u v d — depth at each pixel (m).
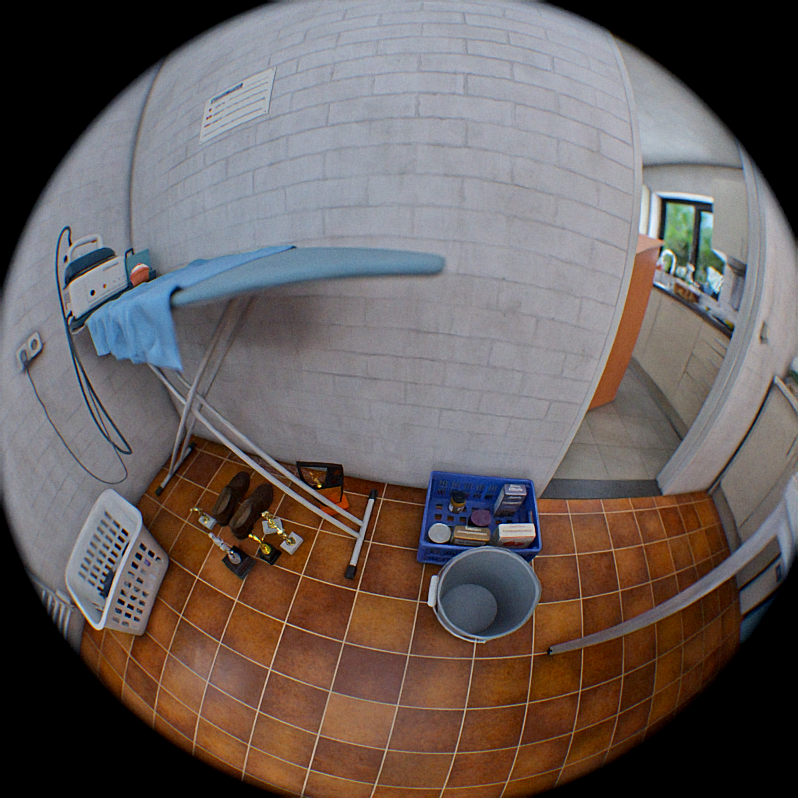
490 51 0.216
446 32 0.181
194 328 0.840
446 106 0.370
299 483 0.857
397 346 0.775
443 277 0.644
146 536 0.567
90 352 0.551
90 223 0.323
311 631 0.616
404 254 0.414
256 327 0.804
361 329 0.761
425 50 0.244
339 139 0.450
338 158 0.484
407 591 0.770
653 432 1.399
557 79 0.231
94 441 0.595
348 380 0.869
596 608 0.624
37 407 0.252
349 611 0.696
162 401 1.056
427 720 0.370
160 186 0.481
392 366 0.815
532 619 0.650
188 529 0.821
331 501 0.997
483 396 0.825
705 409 0.754
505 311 0.666
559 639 0.562
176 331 0.862
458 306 0.681
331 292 0.708
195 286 0.316
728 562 0.122
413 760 0.219
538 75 0.242
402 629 0.655
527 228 0.531
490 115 0.367
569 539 0.895
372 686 0.476
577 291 0.591
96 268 0.364
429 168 0.485
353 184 0.527
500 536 0.745
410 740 0.299
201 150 0.425
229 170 0.490
